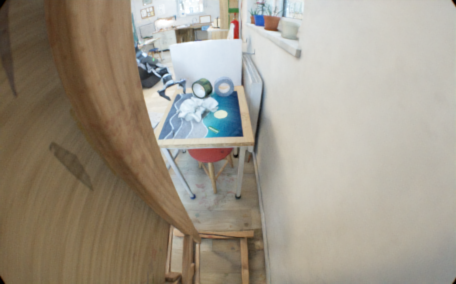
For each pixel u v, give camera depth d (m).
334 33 0.219
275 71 0.671
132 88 0.073
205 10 4.047
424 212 0.057
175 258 0.822
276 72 0.658
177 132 0.647
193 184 1.245
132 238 0.141
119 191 0.130
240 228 0.991
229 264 0.808
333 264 0.220
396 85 0.112
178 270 0.761
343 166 0.258
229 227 0.998
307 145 0.426
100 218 0.091
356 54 0.179
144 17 3.879
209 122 0.687
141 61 0.725
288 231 0.535
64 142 0.058
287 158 0.596
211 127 0.661
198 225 1.007
